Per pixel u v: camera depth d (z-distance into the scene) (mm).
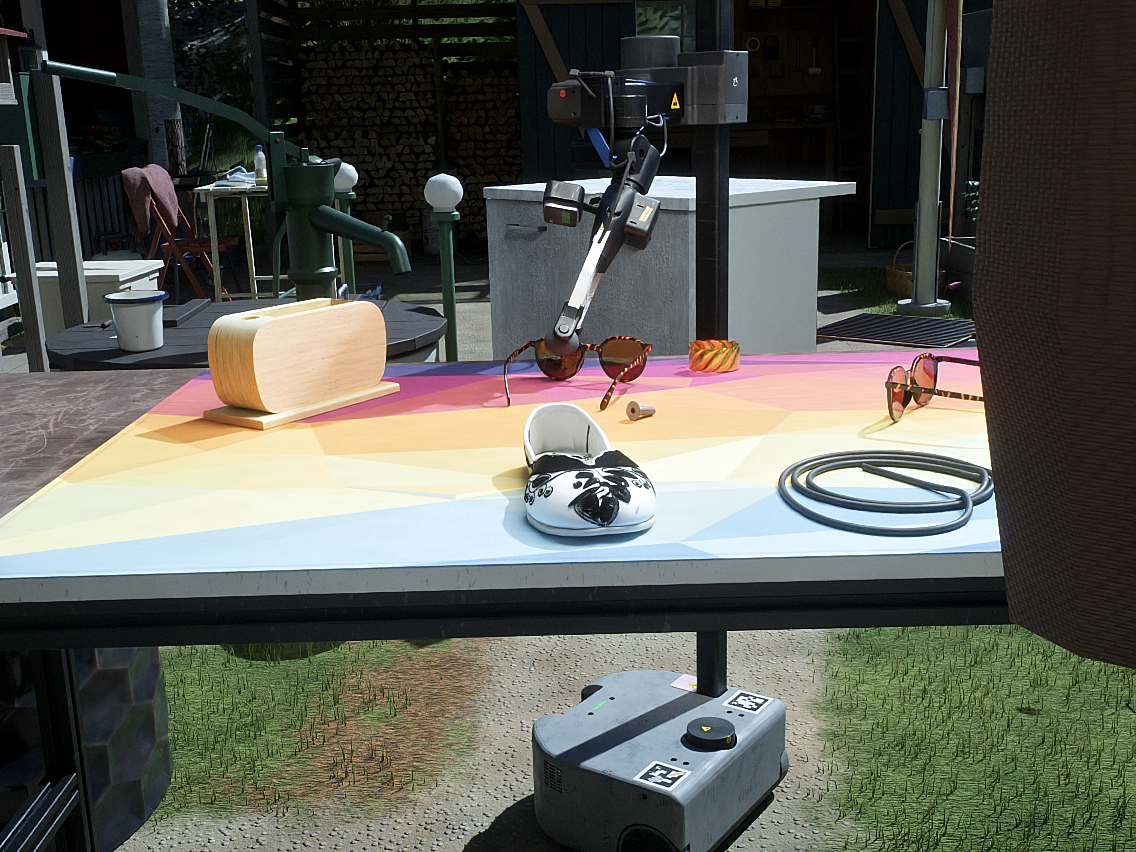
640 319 3111
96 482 1111
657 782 1736
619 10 8590
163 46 12380
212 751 2187
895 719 2232
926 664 2444
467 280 8084
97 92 9418
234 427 1293
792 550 895
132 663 1927
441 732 2229
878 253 8868
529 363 1574
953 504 971
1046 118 266
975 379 1416
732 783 1829
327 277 2921
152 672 2020
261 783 2078
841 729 2201
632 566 889
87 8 9273
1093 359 267
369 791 2043
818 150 10579
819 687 2360
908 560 889
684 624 911
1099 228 260
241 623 913
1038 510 292
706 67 1725
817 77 10542
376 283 7710
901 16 8653
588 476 942
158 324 2886
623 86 1540
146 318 2855
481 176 9923
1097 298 263
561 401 1367
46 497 1071
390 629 912
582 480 938
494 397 1394
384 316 3281
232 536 959
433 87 10084
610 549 907
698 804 1745
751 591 905
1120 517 275
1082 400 271
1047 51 264
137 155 9134
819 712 2264
